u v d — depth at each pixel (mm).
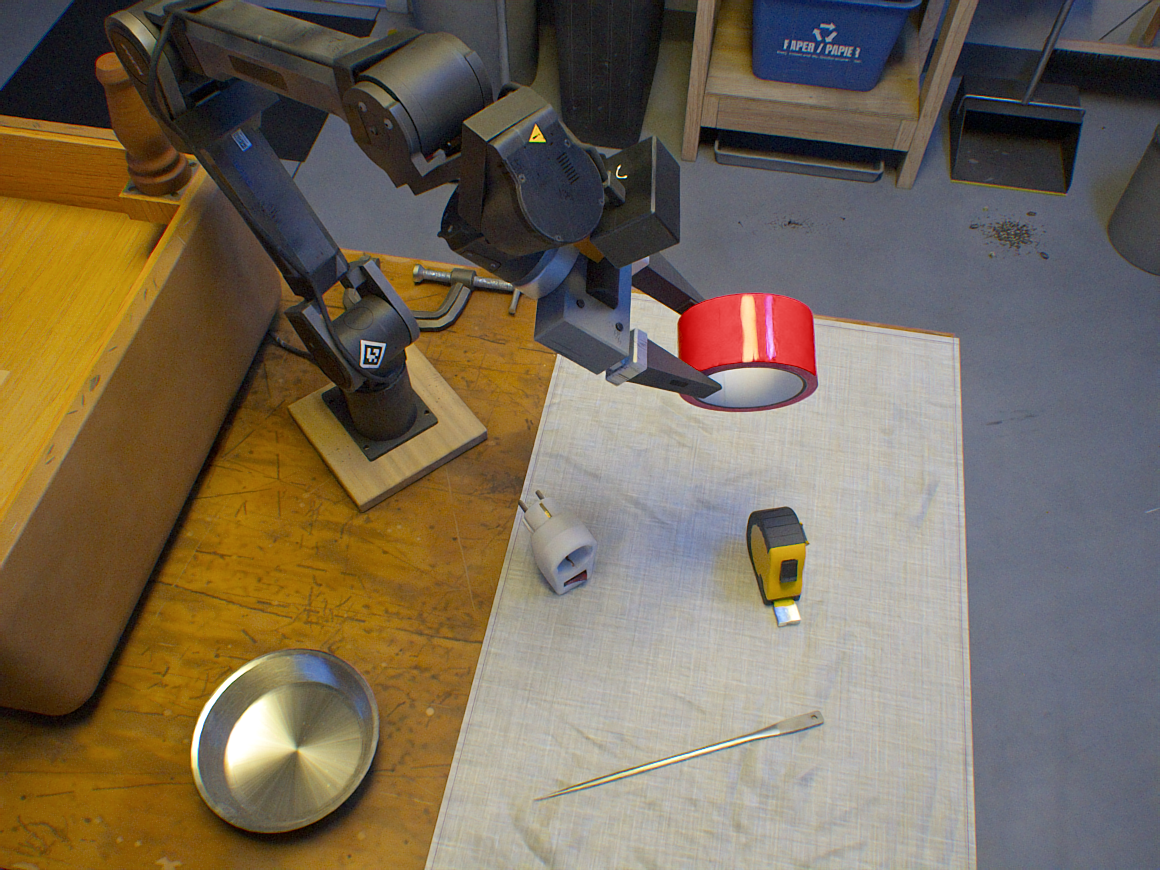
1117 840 1619
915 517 963
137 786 818
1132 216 2288
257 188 815
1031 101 2485
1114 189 2489
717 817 805
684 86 2708
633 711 854
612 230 587
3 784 818
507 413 1031
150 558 883
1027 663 1788
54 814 805
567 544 855
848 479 987
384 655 883
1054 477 2010
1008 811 1644
